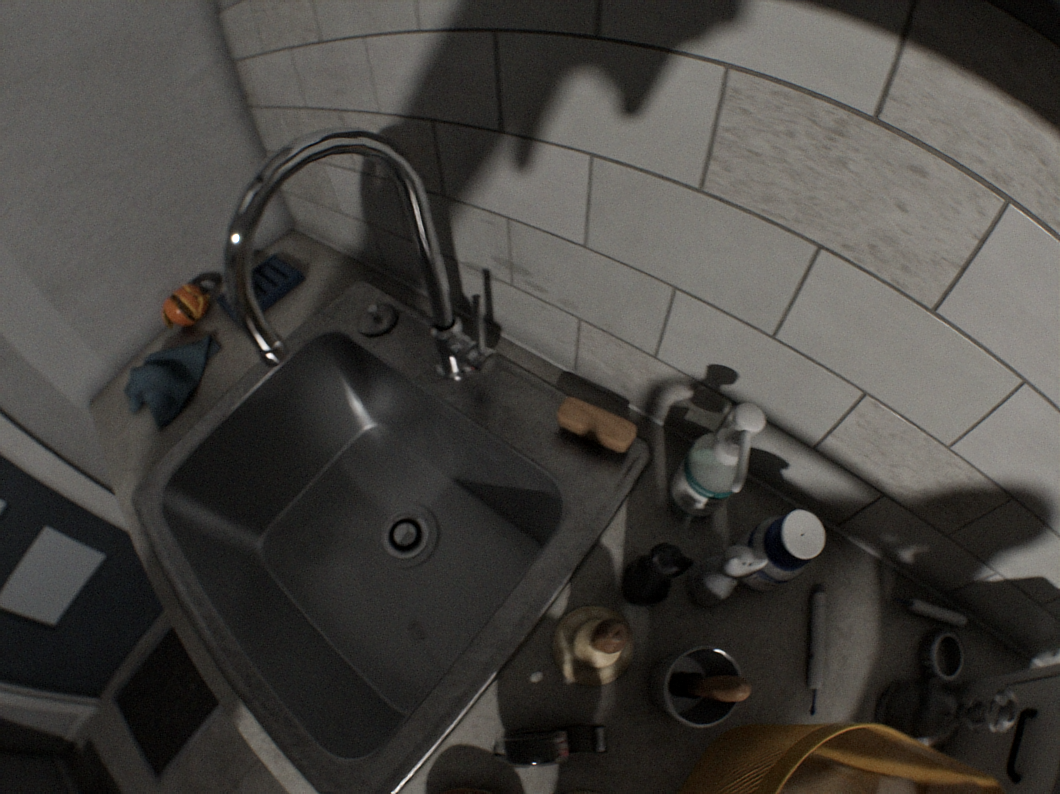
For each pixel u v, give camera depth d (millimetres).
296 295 688
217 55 471
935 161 158
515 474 555
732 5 171
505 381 562
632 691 354
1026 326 166
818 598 376
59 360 481
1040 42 66
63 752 681
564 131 317
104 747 772
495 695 355
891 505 351
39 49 206
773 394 376
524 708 348
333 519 712
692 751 314
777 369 354
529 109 319
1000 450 226
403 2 285
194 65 449
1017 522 239
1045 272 138
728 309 347
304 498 734
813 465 398
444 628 611
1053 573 221
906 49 127
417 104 382
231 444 566
